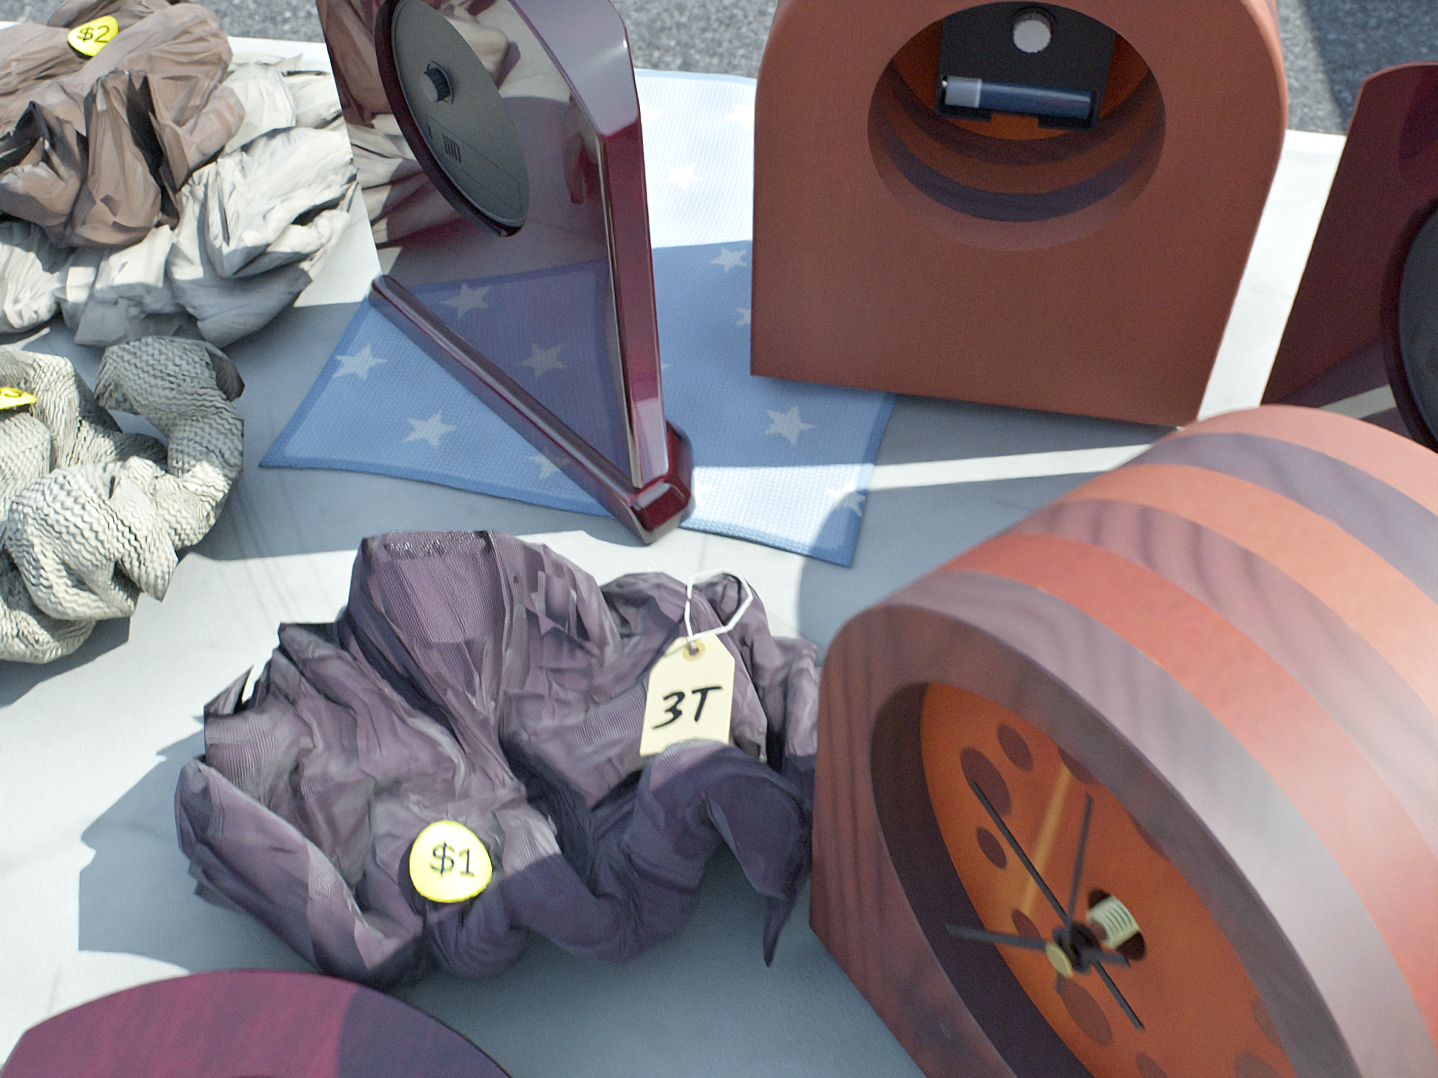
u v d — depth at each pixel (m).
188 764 0.421
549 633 0.474
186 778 0.420
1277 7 2.115
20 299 0.610
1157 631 0.261
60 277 0.615
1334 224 0.465
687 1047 0.424
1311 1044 0.238
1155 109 0.501
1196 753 0.243
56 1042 0.394
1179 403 0.554
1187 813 0.239
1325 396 0.490
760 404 0.583
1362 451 0.290
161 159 0.623
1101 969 0.305
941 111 0.532
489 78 0.461
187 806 0.422
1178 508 0.288
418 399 0.588
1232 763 0.243
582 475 0.547
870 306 0.543
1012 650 0.264
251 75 0.666
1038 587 0.278
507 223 0.505
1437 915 0.239
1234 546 0.274
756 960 0.440
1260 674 0.253
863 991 0.424
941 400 0.584
